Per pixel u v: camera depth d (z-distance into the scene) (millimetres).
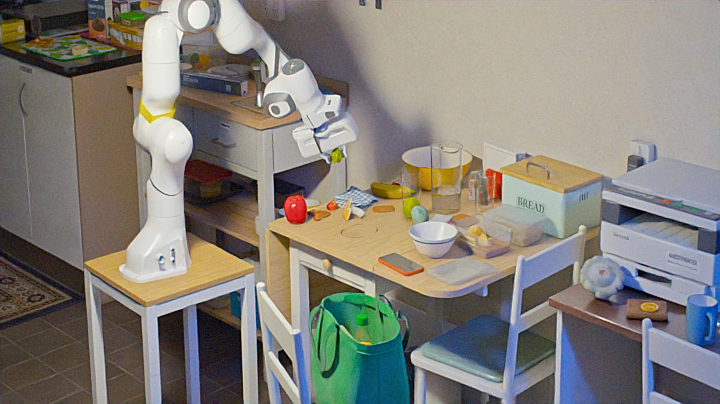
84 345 5397
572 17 4198
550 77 4309
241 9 3886
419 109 4793
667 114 3994
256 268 5165
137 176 5507
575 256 3975
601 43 4131
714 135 3883
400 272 3822
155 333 3769
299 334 3313
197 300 3848
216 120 5016
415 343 5020
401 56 4814
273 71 4067
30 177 5899
